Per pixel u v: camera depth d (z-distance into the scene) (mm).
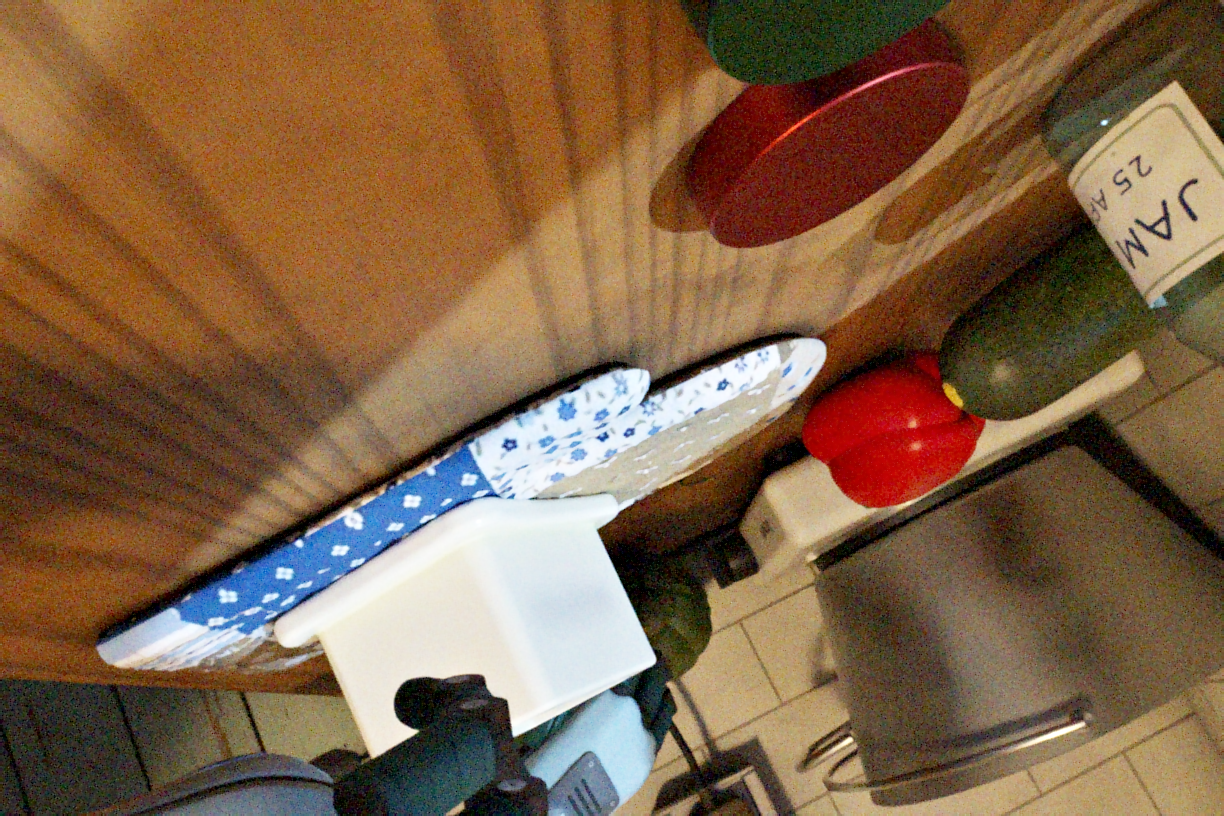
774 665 877
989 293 447
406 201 200
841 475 545
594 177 226
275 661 462
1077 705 590
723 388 394
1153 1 281
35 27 127
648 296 308
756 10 169
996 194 377
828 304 407
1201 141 277
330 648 388
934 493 659
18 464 224
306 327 228
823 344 432
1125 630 602
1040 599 617
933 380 515
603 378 337
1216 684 807
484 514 359
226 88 151
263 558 345
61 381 202
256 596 352
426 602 372
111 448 237
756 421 468
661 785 855
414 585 374
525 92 186
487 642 362
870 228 346
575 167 218
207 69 146
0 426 207
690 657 738
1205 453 693
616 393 341
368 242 208
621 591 442
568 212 236
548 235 241
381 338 250
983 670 617
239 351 224
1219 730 833
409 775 171
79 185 155
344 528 344
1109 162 297
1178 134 280
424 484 339
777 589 893
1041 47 274
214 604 348
